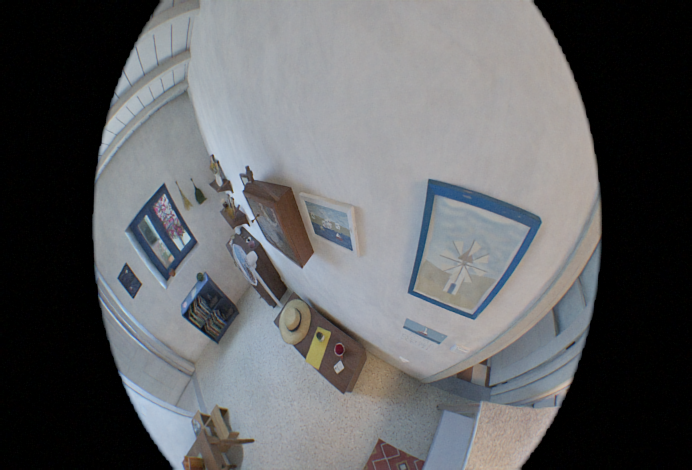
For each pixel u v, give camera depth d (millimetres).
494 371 847
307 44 236
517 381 501
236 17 238
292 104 351
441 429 687
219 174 1243
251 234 1857
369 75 223
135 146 500
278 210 536
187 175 1233
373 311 760
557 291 121
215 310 1704
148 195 781
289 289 2223
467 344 449
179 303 1241
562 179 79
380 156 304
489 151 170
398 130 253
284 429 1001
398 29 154
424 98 197
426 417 914
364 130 292
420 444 759
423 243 333
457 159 213
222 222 1807
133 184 564
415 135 239
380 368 1354
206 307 1512
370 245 481
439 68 157
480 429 326
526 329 221
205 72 503
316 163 424
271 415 1093
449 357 588
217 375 1326
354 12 165
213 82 509
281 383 1347
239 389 1252
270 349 1630
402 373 1267
